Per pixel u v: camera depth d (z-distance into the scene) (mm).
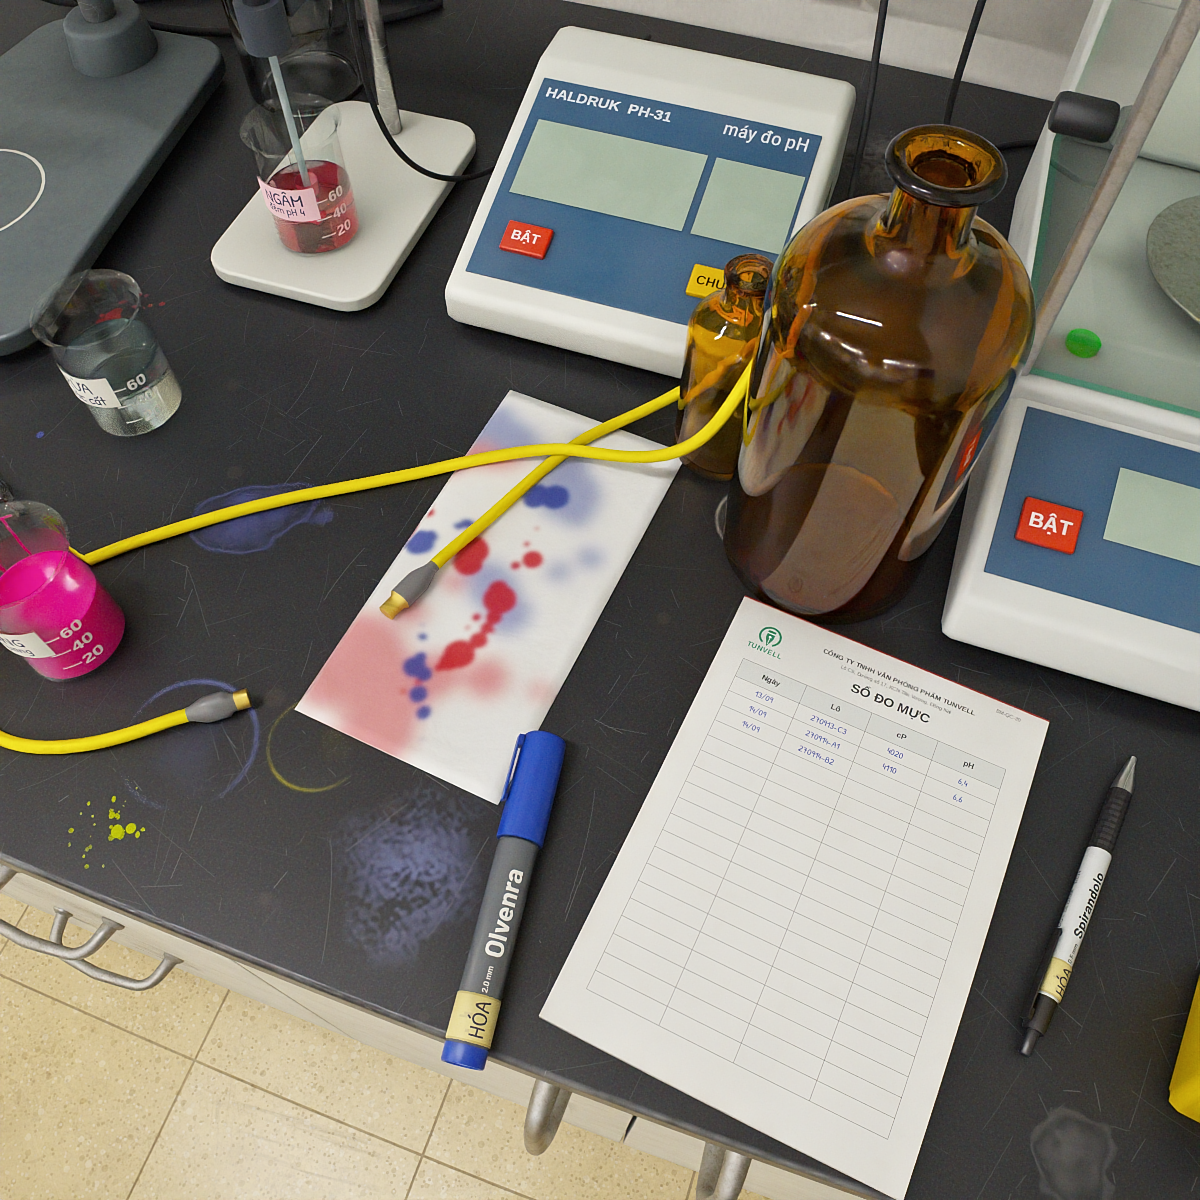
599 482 528
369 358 573
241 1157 1156
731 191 555
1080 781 447
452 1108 1185
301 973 406
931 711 459
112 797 443
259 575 501
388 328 585
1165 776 448
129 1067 1204
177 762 451
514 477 530
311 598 494
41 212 607
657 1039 389
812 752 449
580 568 502
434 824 438
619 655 479
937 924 411
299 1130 1172
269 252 598
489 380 565
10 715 462
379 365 571
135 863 428
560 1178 1148
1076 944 402
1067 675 474
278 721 462
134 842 433
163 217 636
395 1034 799
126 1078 1198
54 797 443
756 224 548
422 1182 1145
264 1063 1209
